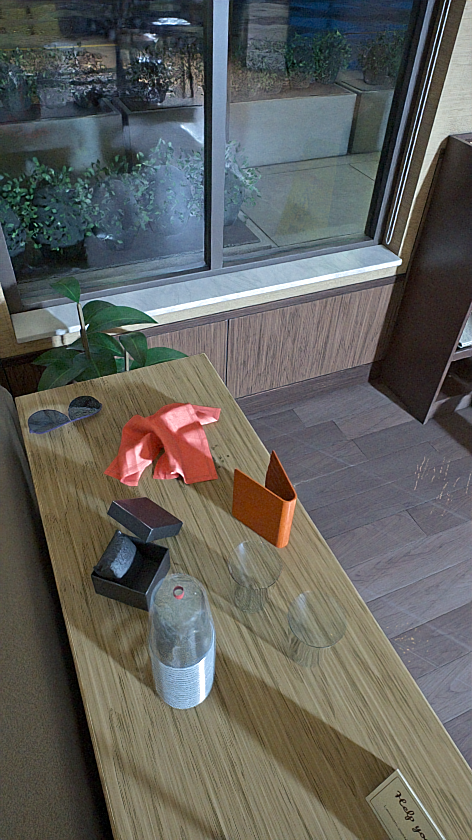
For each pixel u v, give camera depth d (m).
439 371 2.134
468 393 2.301
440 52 1.655
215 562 0.851
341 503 2.002
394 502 2.013
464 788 0.647
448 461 2.168
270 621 0.786
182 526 0.897
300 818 0.621
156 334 1.855
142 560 0.840
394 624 1.678
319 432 2.260
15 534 0.961
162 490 0.948
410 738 0.683
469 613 1.712
